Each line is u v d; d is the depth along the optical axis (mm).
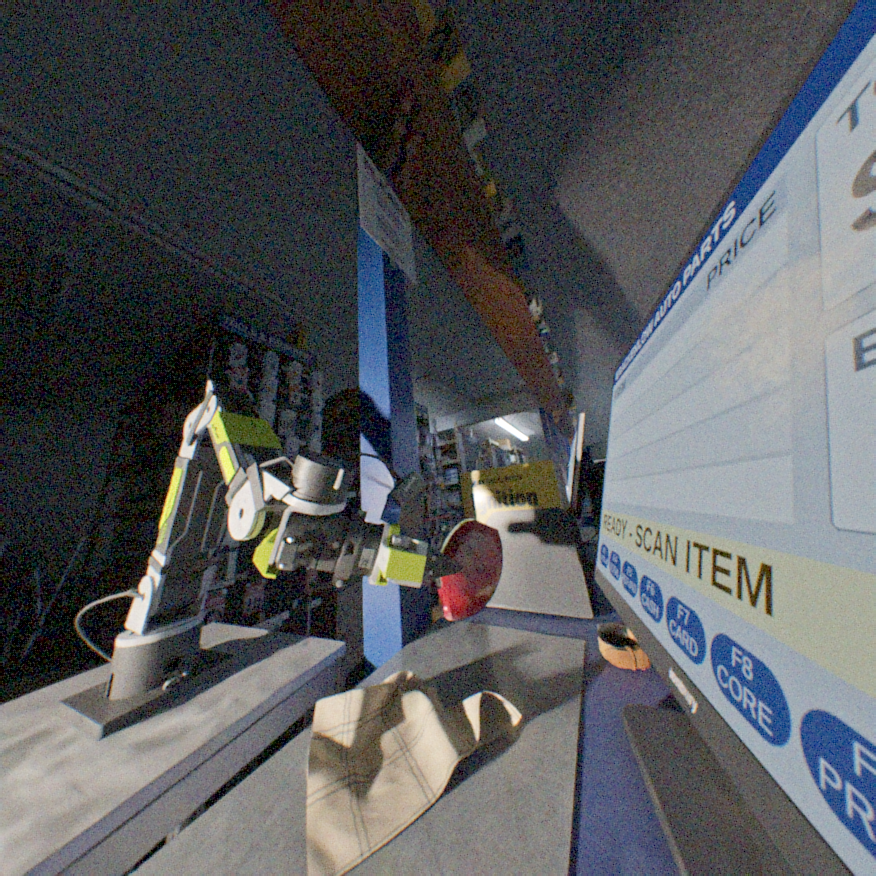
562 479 596
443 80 731
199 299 1809
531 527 511
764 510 115
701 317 187
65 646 1923
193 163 1129
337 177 1225
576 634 401
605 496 378
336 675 440
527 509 521
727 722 120
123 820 222
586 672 317
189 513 400
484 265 1296
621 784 195
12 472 2853
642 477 254
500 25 872
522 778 204
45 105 941
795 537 100
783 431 111
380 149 723
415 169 898
